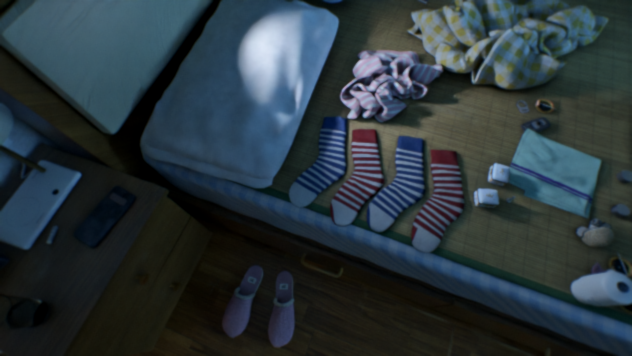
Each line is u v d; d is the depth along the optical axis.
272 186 0.897
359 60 1.080
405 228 0.839
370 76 0.992
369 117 0.972
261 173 0.839
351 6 1.188
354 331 1.198
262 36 0.943
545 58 0.957
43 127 0.835
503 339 1.177
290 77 0.919
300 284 1.271
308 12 1.020
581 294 0.734
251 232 1.170
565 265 0.792
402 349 1.170
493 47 0.944
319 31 1.009
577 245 0.811
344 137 0.948
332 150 0.931
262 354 1.174
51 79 0.703
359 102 0.992
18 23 0.614
